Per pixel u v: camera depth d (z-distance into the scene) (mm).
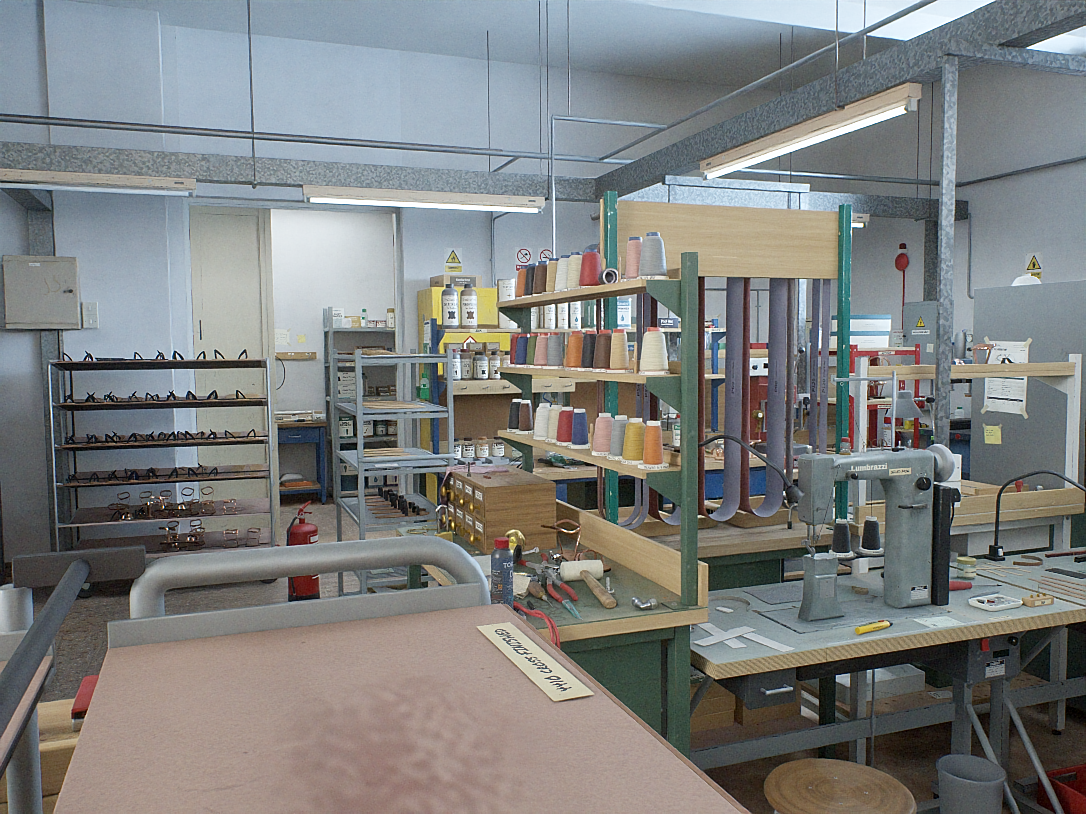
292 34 6602
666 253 2739
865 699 3115
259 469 6114
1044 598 2558
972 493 3533
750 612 2520
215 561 477
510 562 2029
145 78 6118
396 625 488
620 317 4993
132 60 6084
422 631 477
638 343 2850
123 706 381
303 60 6730
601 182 5984
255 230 6845
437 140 7121
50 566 452
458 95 7158
